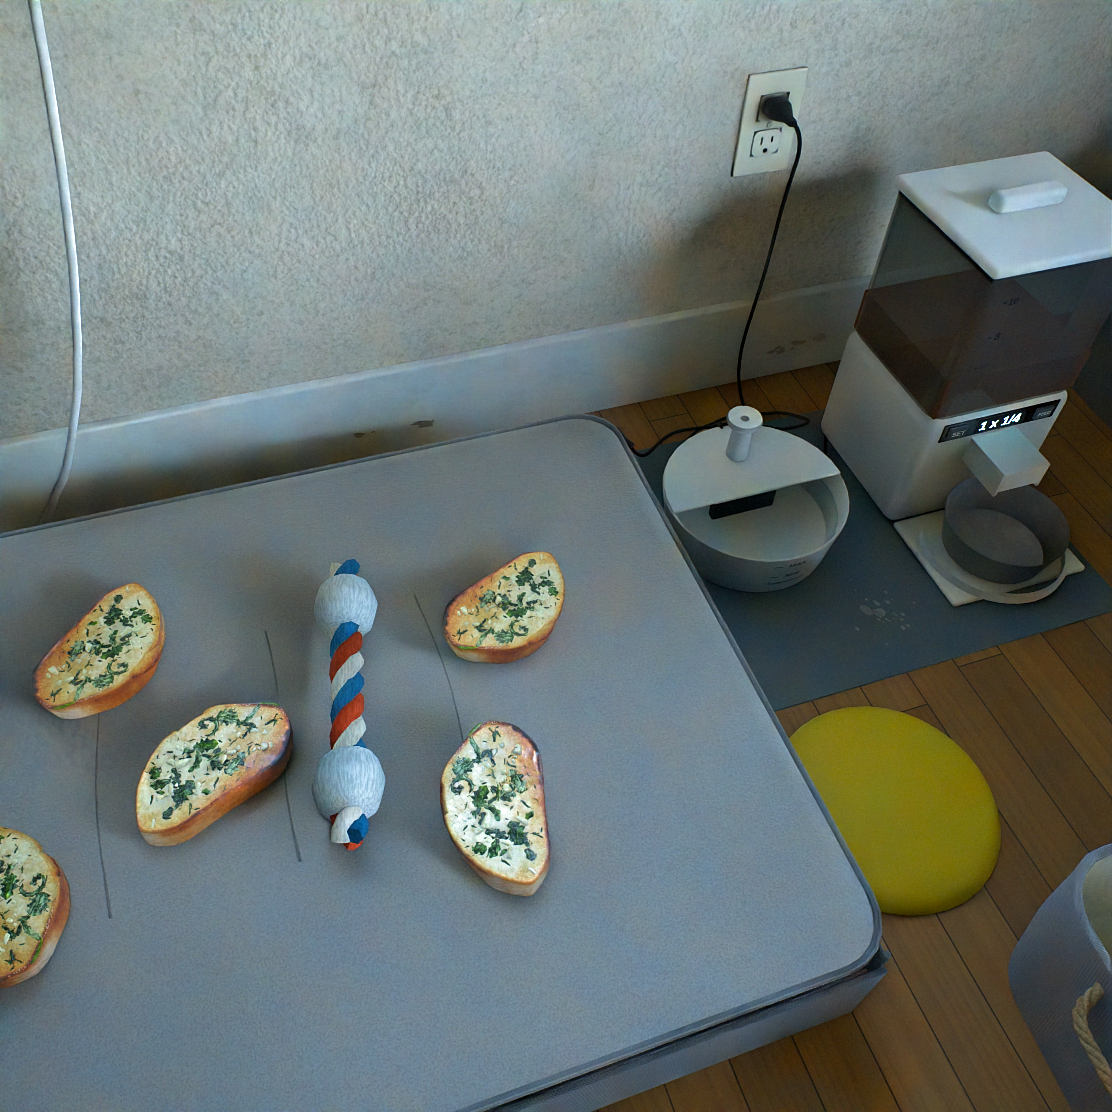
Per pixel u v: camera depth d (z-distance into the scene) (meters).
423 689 0.830
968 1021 0.817
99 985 0.672
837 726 0.973
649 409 1.299
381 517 0.960
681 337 1.242
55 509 1.122
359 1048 0.656
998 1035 0.811
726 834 0.759
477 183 1.008
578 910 0.717
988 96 1.137
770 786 0.789
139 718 0.804
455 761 0.759
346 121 0.917
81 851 0.731
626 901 0.723
